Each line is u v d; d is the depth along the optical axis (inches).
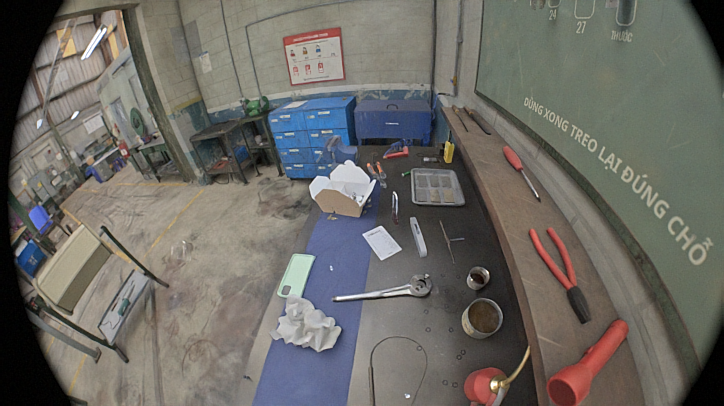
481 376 11.30
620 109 6.55
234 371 35.08
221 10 59.72
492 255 23.41
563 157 12.40
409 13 62.83
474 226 27.43
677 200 3.50
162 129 82.13
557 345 6.29
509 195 15.06
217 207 86.86
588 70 8.36
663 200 4.29
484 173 17.62
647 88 4.41
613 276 7.29
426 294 20.42
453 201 31.26
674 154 3.56
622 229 6.81
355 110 74.61
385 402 12.41
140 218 81.44
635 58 4.56
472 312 16.97
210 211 84.65
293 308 17.81
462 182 35.62
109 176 139.77
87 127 153.42
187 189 102.26
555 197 14.10
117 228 73.92
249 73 82.55
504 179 16.80
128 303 35.48
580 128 10.26
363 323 18.32
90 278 24.03
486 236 25.86
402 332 17.43
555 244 10.79
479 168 18.30
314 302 20.09
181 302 47.74
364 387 13.50
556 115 12.78
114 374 20.43
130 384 21.15
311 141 83.74
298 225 76.39
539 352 6.41
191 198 94.27
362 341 16.89
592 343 5.68
